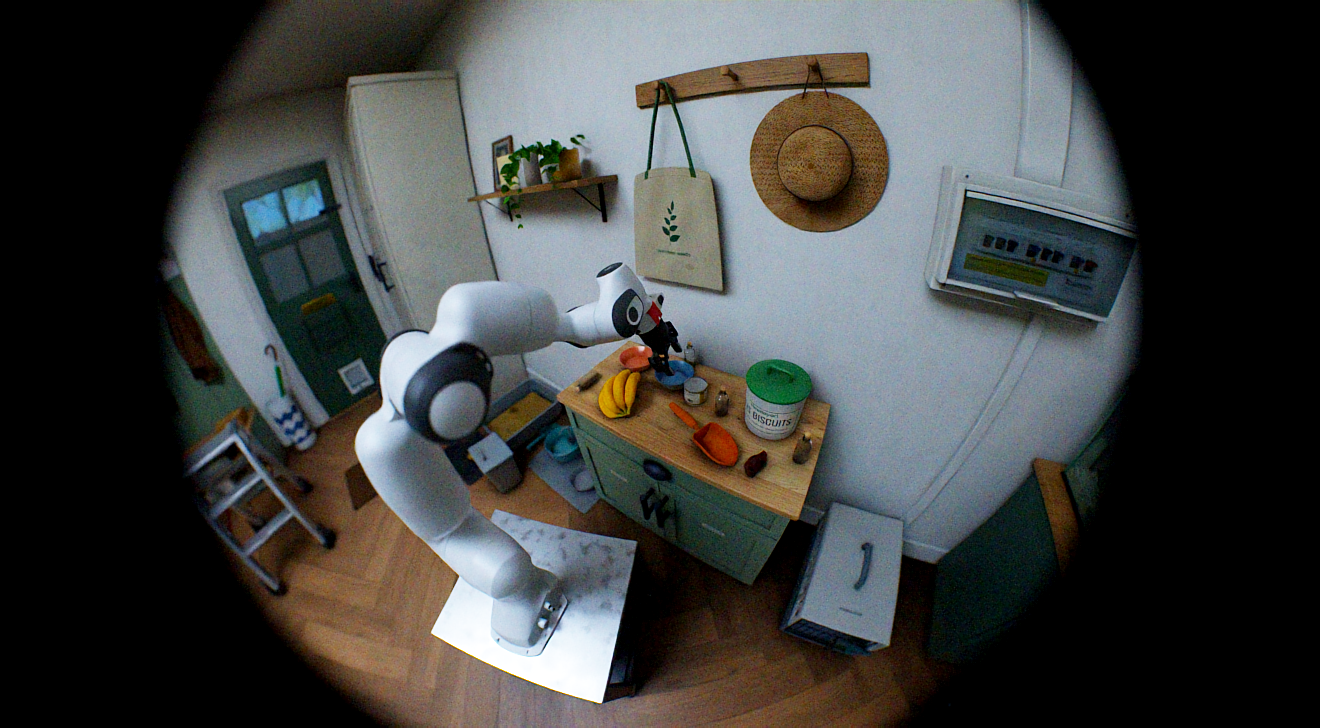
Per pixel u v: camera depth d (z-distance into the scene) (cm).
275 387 139.6
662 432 82.8
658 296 77.6
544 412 177.2
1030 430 45.5
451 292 34.4
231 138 84.2
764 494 61.6
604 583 57.7
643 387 101.2
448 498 31.8
